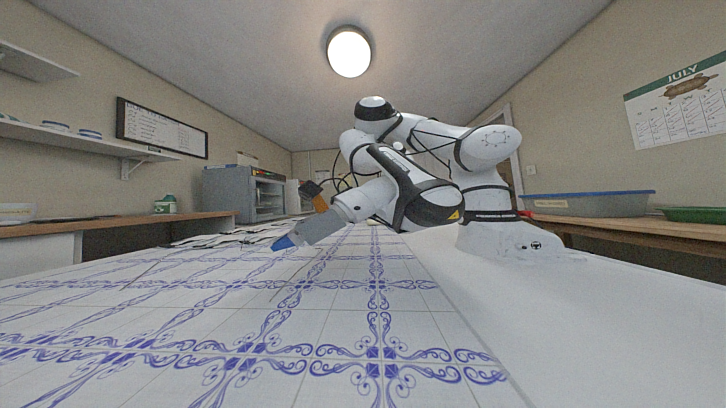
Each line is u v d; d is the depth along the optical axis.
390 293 0.212
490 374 0.111
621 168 0.805
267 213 1.523
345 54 0.930
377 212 0.304
